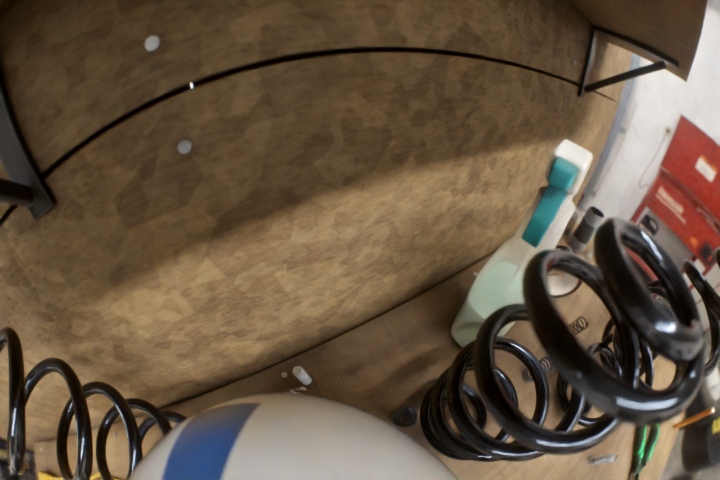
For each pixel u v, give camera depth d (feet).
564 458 0.625
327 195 0.607
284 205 0.564
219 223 0.502
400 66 0.448
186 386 0.837
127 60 0.193
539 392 0.563
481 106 0.628
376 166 0.618
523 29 0.460
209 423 0.283
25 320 0.247
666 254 0.194
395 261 0.962
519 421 0.292
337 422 0.344
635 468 0.421
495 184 0.959
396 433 0.391
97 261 0.362
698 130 1.705
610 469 0.501
